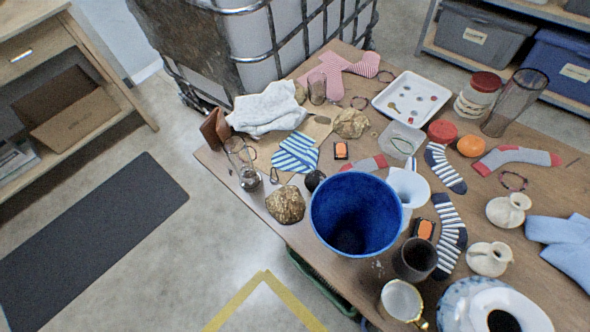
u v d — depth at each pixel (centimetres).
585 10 140.1
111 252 164.1
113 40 277.0
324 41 154.9
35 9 130.7
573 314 62.6
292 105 96.1
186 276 152.6
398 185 67.3
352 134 92.1
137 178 188.8
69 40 141.6
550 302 64.2
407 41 227.2
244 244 157.9
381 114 96.9
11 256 170.3
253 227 162.4
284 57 136.1
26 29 126.0
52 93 190.8
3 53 127.2
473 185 80.3
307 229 79.4
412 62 214.6
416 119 93.8
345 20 164.4
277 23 120.6
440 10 227.0
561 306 63.6
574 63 156.2
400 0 256.0
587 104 165.2
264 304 141.2
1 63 128.5
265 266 150.5
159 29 146.5
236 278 149.1
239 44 119.4
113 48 270.0
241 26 112.2
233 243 158.9
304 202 82.2
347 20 161.4
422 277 64.5
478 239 72.8
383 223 62.2
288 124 92.5
